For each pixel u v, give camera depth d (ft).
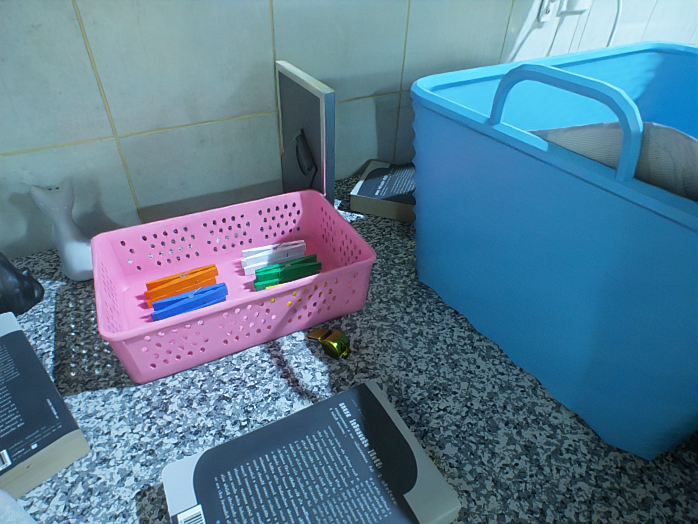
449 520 0.937
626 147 0.781
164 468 0.946
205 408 1.181
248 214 1.619
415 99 1.234
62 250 1.507
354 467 0.963
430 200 1.371
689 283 0.795
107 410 1.168
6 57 1.356
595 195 0.879
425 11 1.995
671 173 0.799
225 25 1.614
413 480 0.940
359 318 1.466
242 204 1.589
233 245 1.776
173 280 1.480
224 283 1.474
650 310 0.870
